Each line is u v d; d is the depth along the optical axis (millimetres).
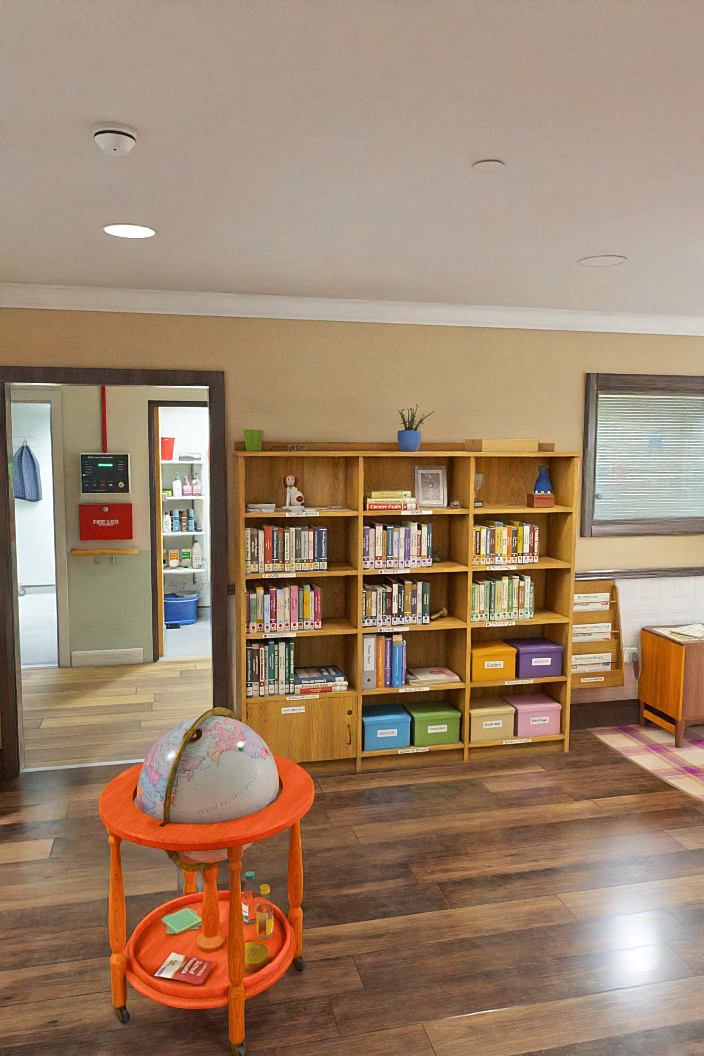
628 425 4794
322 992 2516
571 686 4640
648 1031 2357
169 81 1643
